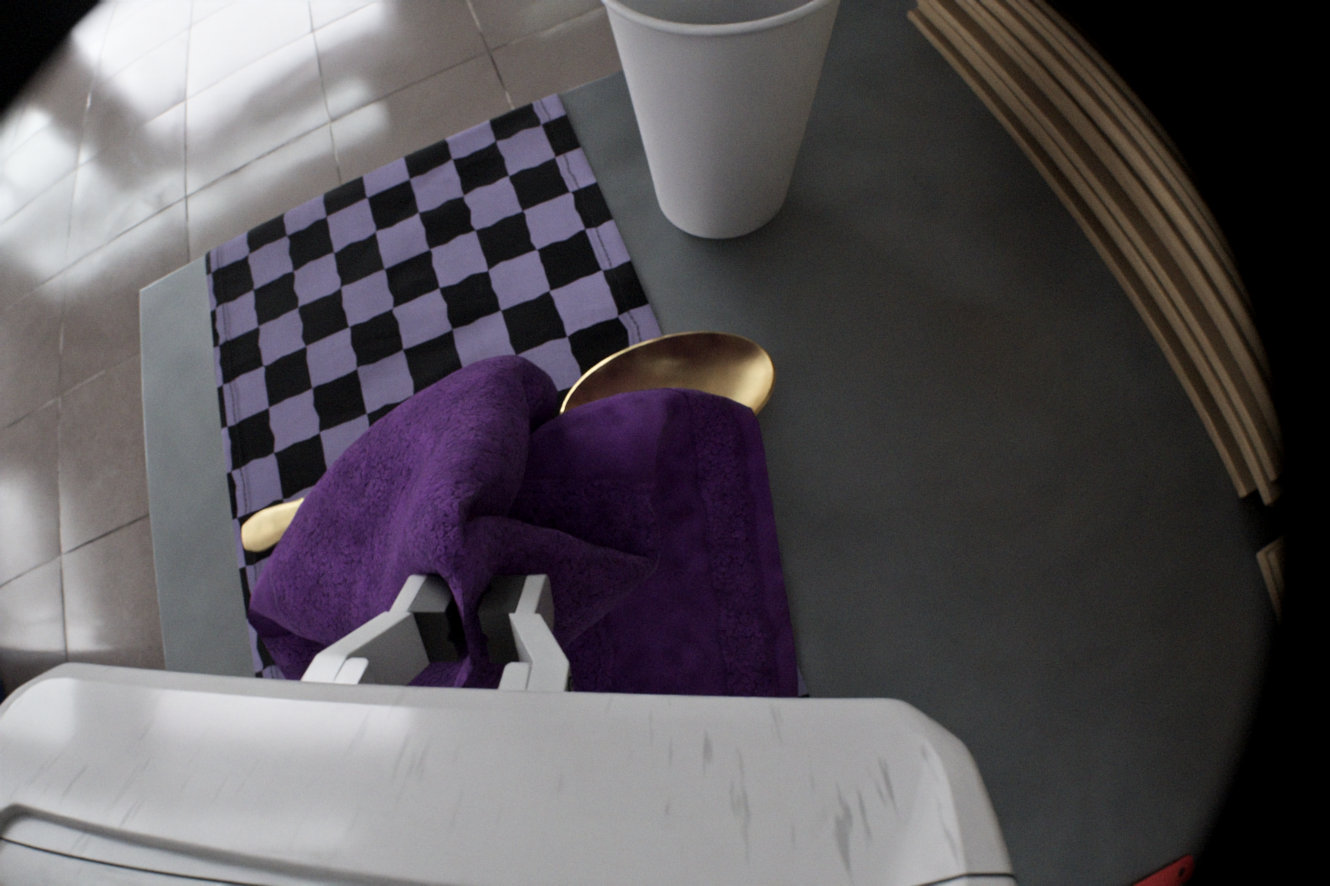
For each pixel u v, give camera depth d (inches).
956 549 8.65
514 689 4.89
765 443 9.58
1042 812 7.60
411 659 6.07
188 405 12.07
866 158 10.44
